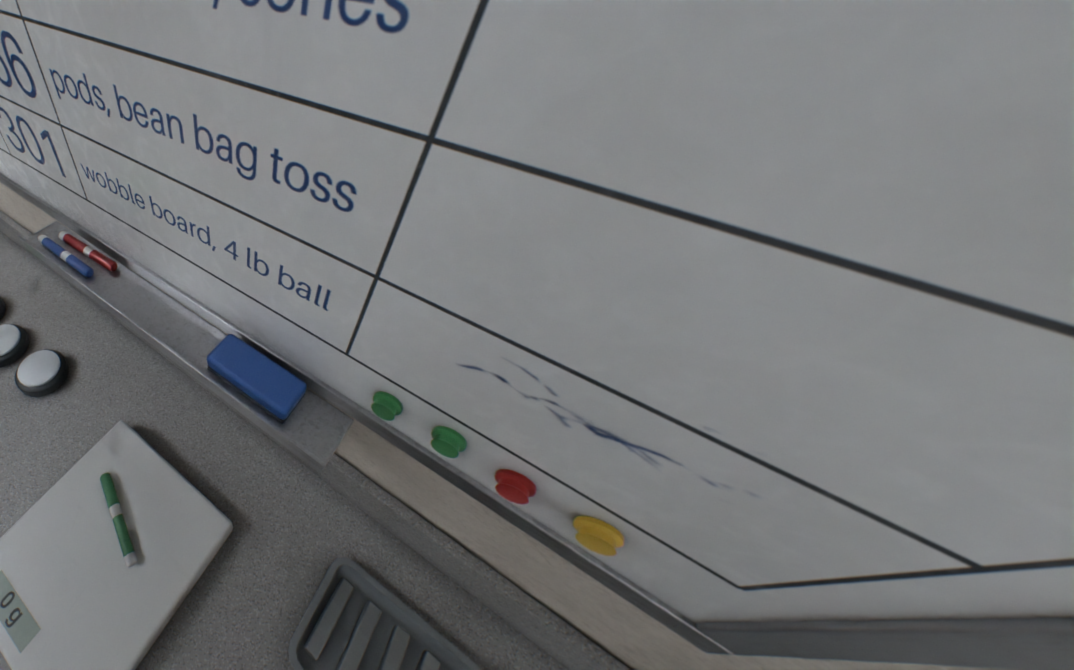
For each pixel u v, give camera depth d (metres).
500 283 0.242
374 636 0.512
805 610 0.242
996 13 0.106
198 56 0.287
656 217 0.176
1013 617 0.180
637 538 0.292
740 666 0.335
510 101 0.185
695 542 0.263
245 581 0.557
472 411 0.324
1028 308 0.130
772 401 0.189
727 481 0.225
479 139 0.203
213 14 0.258
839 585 0.220
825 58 0.126
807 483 0.200
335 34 0.217
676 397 0.216
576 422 0.266
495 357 0.277
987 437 0.152
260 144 0.299
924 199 0.130
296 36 0.232
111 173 0.477
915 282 0.141
